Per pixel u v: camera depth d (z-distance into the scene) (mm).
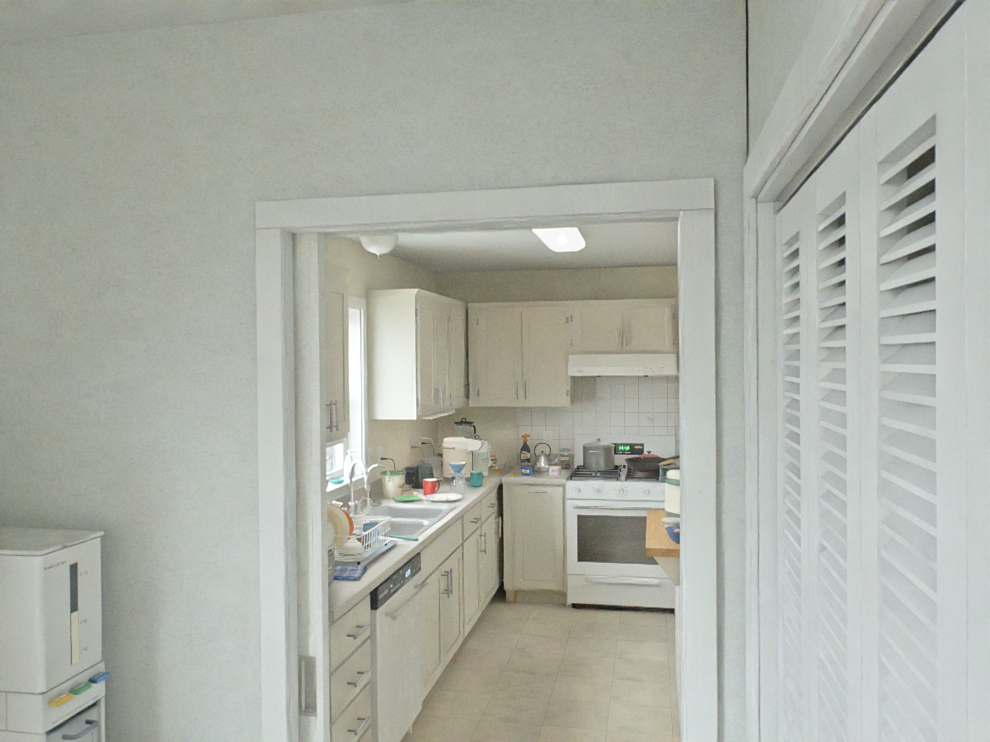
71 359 1886
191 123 1817
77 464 1887
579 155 1645
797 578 1239
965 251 560
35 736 1617
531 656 4679
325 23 1750
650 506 5387
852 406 878
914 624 700
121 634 1870
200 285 1818
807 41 880
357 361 4694
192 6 1721
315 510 1815
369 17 1730
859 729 857
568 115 1648
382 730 3162
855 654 872
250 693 1807
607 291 6094
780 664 1390
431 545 3941
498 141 1678
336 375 3520
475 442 5398
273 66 1775
